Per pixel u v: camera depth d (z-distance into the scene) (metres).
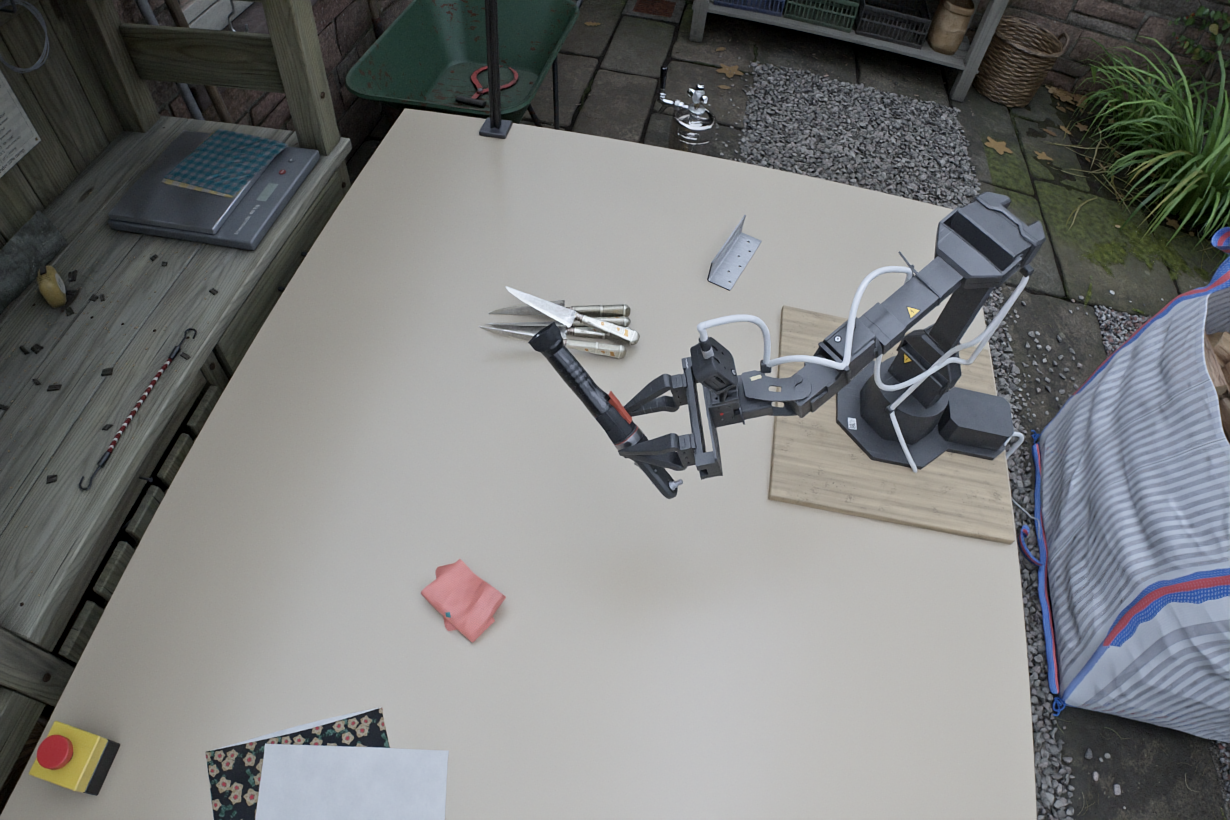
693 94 2.745
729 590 1.008
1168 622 1.472
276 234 1.424
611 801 0.839
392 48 2.399
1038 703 1.833
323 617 0.941
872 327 0.802
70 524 1.034
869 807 0.848
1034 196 3.196
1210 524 1.390
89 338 1.242
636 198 1.472
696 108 2.798
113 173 1.515
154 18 1.579
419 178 1.465
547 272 1.332
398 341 1.216
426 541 1.016
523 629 0.956
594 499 1.075
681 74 3.481
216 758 0.821
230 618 0.926
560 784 0.846
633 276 1.342
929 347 1.034
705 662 0.947
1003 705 0.930
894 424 1.092
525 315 1.269
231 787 0.804
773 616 0.990
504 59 2.740
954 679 0.950
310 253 1.322
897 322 0.798
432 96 2.604
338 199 1.646
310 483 1.053
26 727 0.971
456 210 1.414
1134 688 1.604
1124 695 1.778
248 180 1.447
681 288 1.334
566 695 0.910
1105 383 2.051
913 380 0.969
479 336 1.234
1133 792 1.691
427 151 1.519
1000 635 0.990
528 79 2.709
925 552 1.061
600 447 1.127
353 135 2.910
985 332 0.902
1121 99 3.501
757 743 0.889
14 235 1.272
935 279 0.804
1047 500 2.109
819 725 0.906
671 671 0.937
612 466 1.109
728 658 0.952
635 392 1.191
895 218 1.510
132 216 1.372
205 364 1.302
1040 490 2.175
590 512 1.062
